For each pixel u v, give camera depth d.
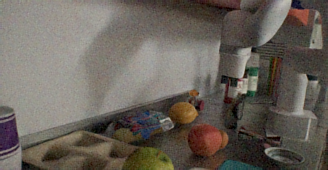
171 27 1.090
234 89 1.281
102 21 0.787
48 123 0.694
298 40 1.622
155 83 1.063
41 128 0.680
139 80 0.977
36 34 0.628
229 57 0.721
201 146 0.703
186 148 0.774
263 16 0.659
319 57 0.822
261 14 0.662
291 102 0.907
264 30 0.660
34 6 0.612
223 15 1.496
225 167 0.663
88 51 0.764
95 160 0.594
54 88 0.692
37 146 0.630
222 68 0.742
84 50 0.751
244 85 1.394
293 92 0.900
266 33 0.664
